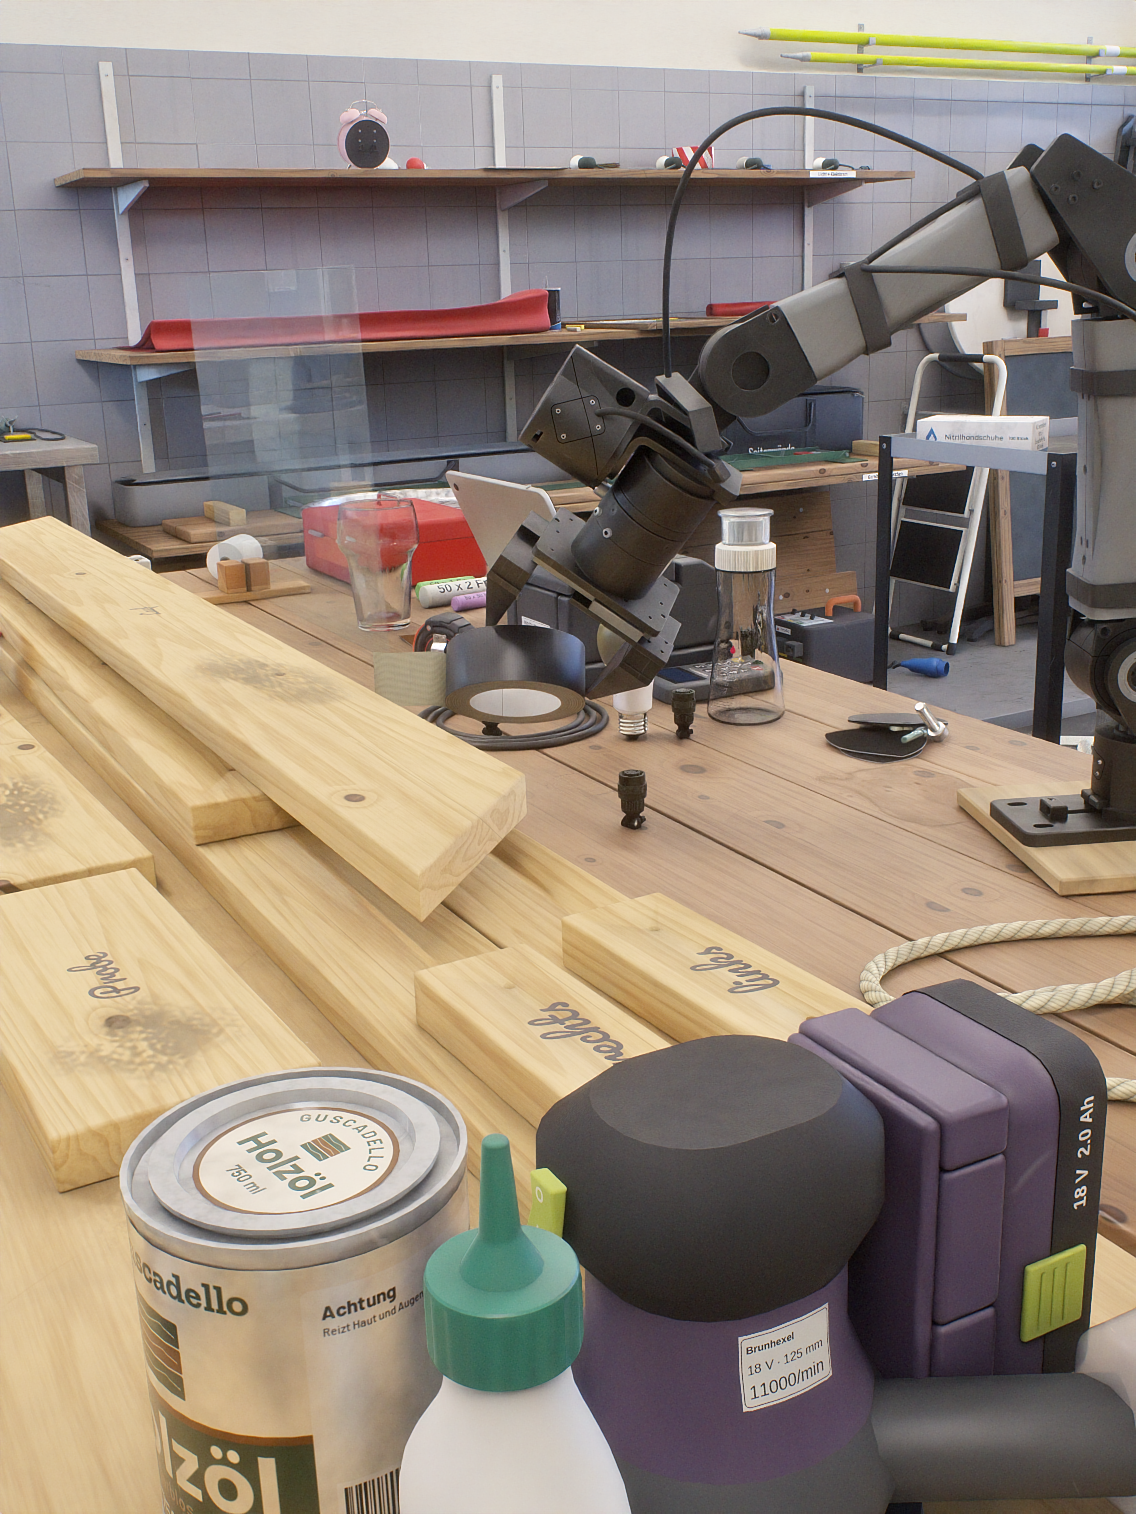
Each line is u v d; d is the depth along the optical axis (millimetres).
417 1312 435
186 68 3839
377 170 3802
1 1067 738
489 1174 317
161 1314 431
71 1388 538
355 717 1061
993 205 952
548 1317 315
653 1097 437
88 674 1327
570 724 1409
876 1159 428
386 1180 446
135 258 3887
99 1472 499
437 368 4335
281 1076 502
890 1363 471
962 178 5037
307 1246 411
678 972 717
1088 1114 463
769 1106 430
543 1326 315
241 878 927
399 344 3682
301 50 3967
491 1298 317
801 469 4312
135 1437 514
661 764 1309
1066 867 1019
